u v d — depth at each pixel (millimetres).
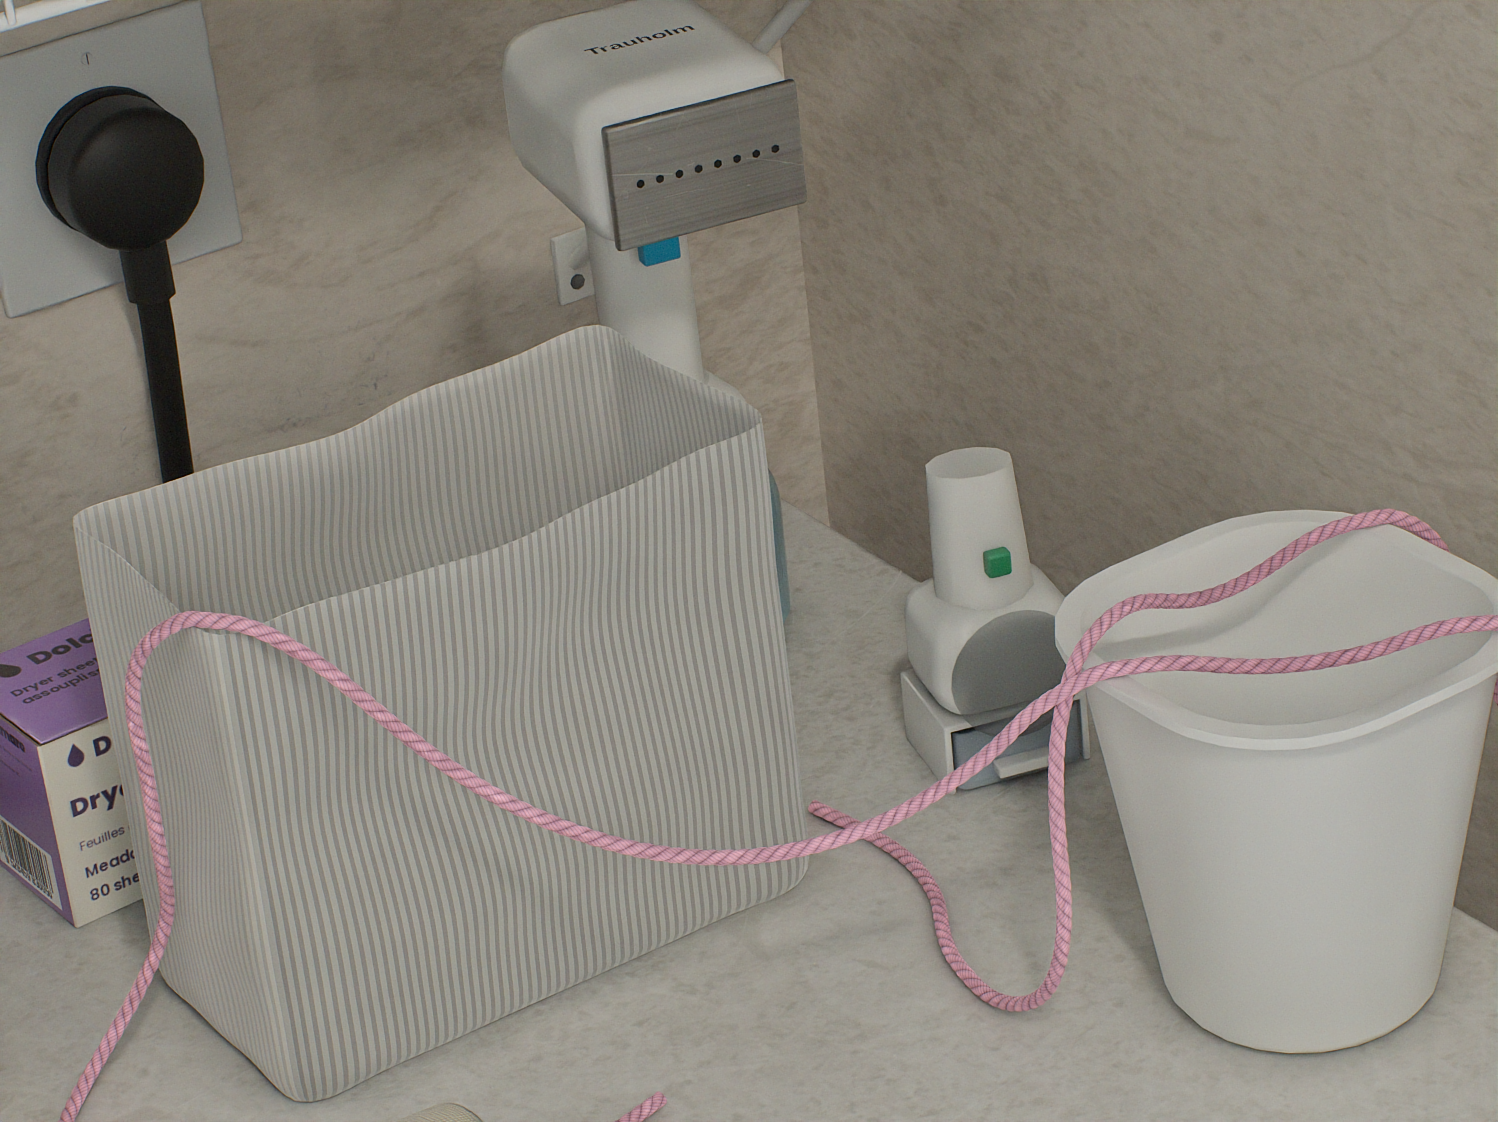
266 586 1521
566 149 1576
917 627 1602
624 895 1513
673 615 1487
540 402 1557
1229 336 1787
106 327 1872
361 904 1448
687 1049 1479
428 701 1433
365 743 1427
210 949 1475
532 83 1602
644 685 1488
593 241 1662
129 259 1827
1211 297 1788
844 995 1499
